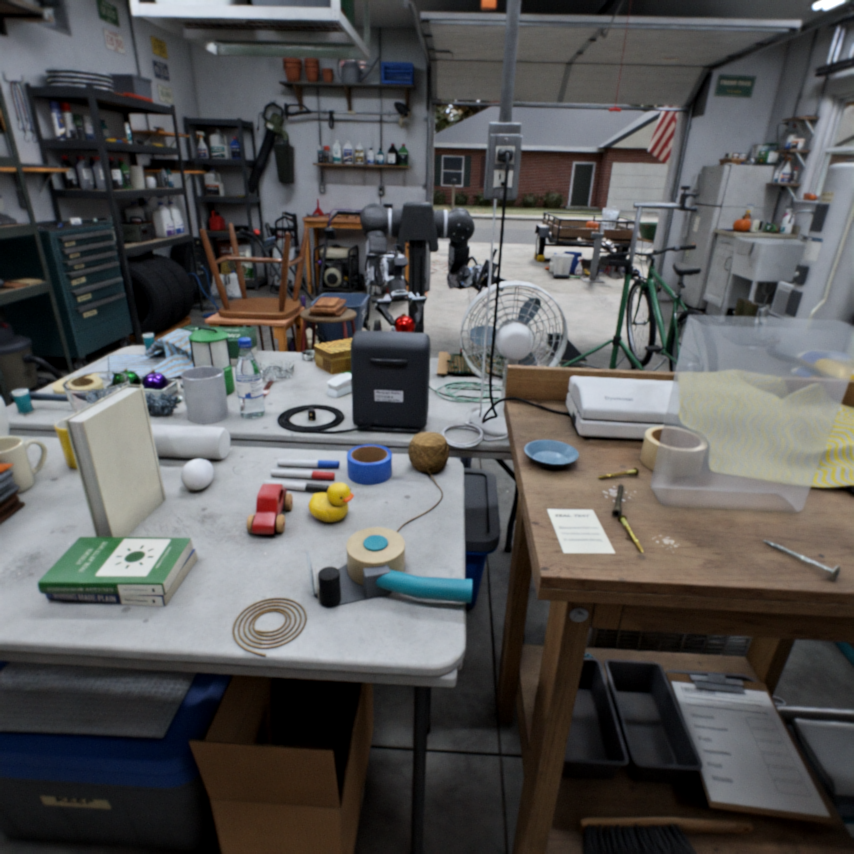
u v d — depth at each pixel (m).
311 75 5.907
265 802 0.992
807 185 5.409
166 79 5.597
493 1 1.852
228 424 1.404
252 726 1.201
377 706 1.516
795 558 0.706
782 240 5.467
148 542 0.883
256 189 6.602
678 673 1.337
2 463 1.043
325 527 1.010
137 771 0.989
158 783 1.000
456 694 1.559
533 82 5.797
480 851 1.198
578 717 1.275
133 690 1.106
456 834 1.227
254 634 0.772
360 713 1.184
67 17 4.175
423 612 0.821
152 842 1.172
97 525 0.928
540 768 0.880
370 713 1.366
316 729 1.444
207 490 1.114
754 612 0.730
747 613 0.732
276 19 3.246
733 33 4.285
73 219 3.838
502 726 1.472
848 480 0.865
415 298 1.698
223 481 1.148
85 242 3.785
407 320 1.669
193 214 6.304
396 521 1.034
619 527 0.758
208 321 2.927
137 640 0.757
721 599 0.662
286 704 1.429
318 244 6.792
